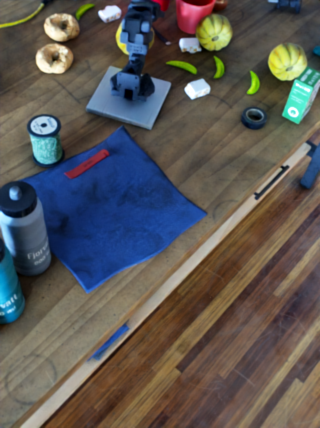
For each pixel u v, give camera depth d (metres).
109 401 1.707
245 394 1.759
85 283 0.991
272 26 1.509
